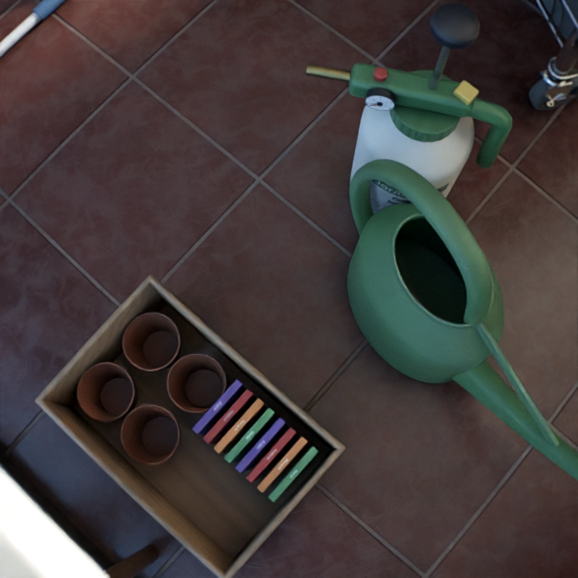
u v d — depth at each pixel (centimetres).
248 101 99.3
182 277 93.3
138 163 97.1
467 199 95.9
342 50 101.3
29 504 11.5
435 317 71.2
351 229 94.8
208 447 87.4
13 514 10.5
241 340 91.3
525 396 71.0
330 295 92.7
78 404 88.5
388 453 88.0
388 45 101.7
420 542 85.4
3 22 103.0
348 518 86.1
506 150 97.7
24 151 97.6
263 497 85.9
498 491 86.9
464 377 82.1
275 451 76.1
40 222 95.1
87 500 86.5
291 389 89.9
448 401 89.5
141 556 76.8
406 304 73.4
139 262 93.8
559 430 88.6
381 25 102.5
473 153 97.5
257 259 93.9
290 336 91.5
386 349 85.0
